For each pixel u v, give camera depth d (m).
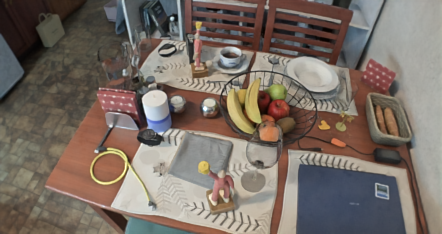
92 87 1.999
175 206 0.649
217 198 0.605
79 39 2.485
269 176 0.717
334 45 1.180
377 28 1.232
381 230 0.588
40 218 1.275
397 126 0.805
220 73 0.998
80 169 0.704
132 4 1.540
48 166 1.504
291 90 0.952
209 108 0.810
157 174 0.709
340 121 0.864
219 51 1.091
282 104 0.807
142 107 0.868
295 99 0.920
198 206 0.653
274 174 0.721
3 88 1.810
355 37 1.483
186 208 0.647
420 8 0.835
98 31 2.583
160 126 0.781
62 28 2.506
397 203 0.637
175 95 0.840
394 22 1.042
